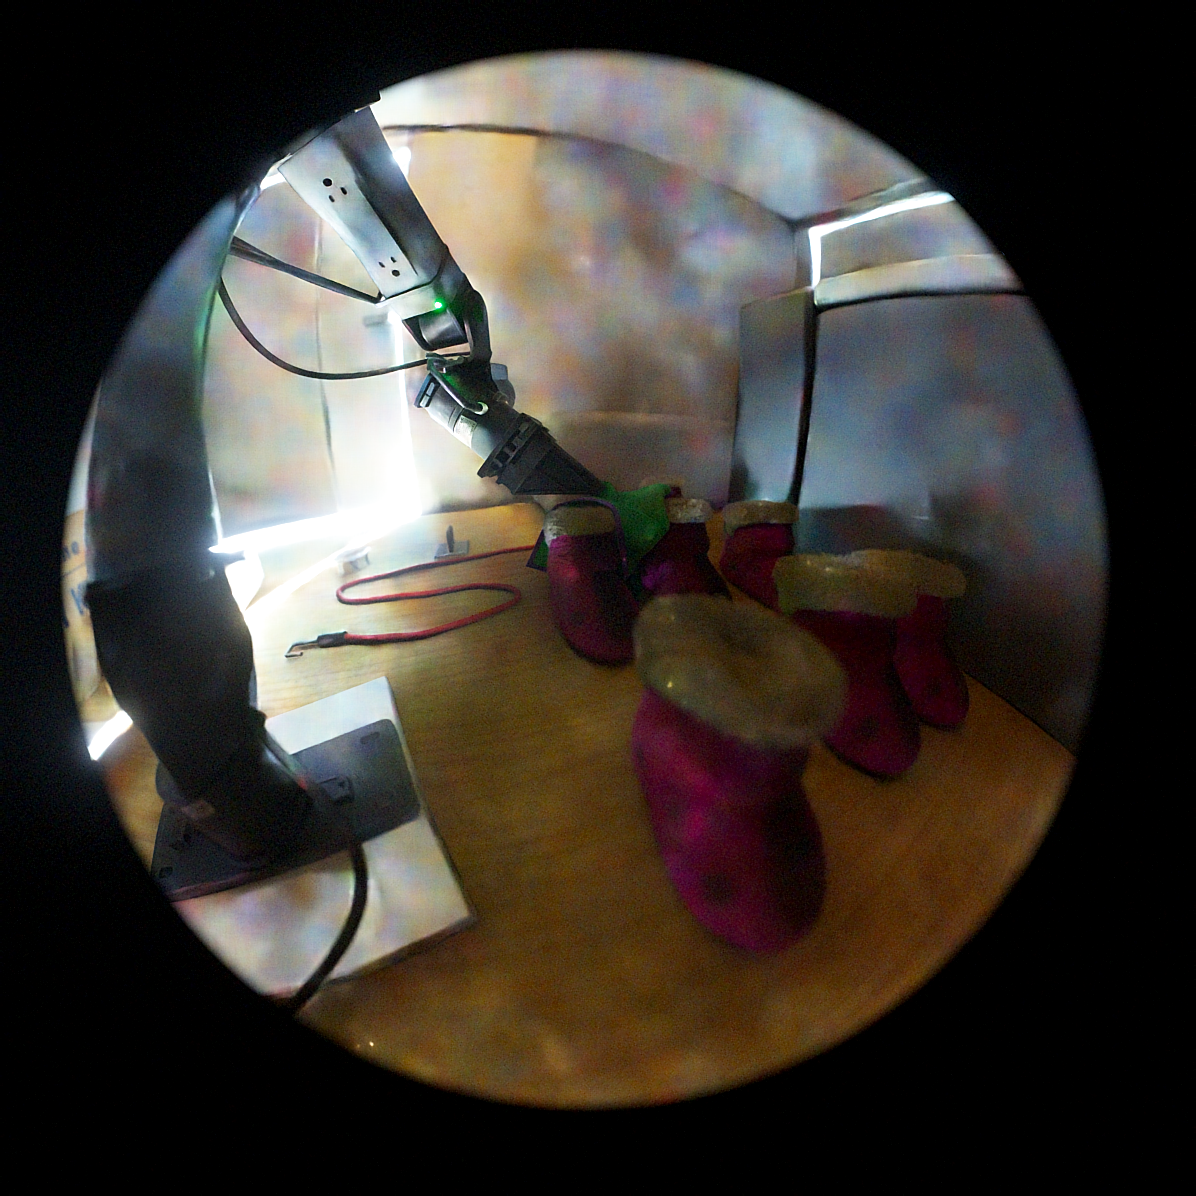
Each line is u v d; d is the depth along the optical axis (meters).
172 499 0.054
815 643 0.099
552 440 0.292
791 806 0.095
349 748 0.148
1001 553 0.157
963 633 0.201
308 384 0.573
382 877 0.094
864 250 0.534
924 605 0.171
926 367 0.186
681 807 0.116
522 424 0.258
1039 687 0.113
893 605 0.139
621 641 0.259
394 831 0.117
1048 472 0.097
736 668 0.098
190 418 0.055
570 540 0.286
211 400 0.458
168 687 0.051
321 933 0.062
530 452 0.287
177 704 0.053
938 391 0.184
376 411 0.704
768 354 0.387
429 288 0.177
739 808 0.099
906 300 0.175
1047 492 0.102
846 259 0.611
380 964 0.062
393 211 0.110
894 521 0.273
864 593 0.148
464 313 0.218
